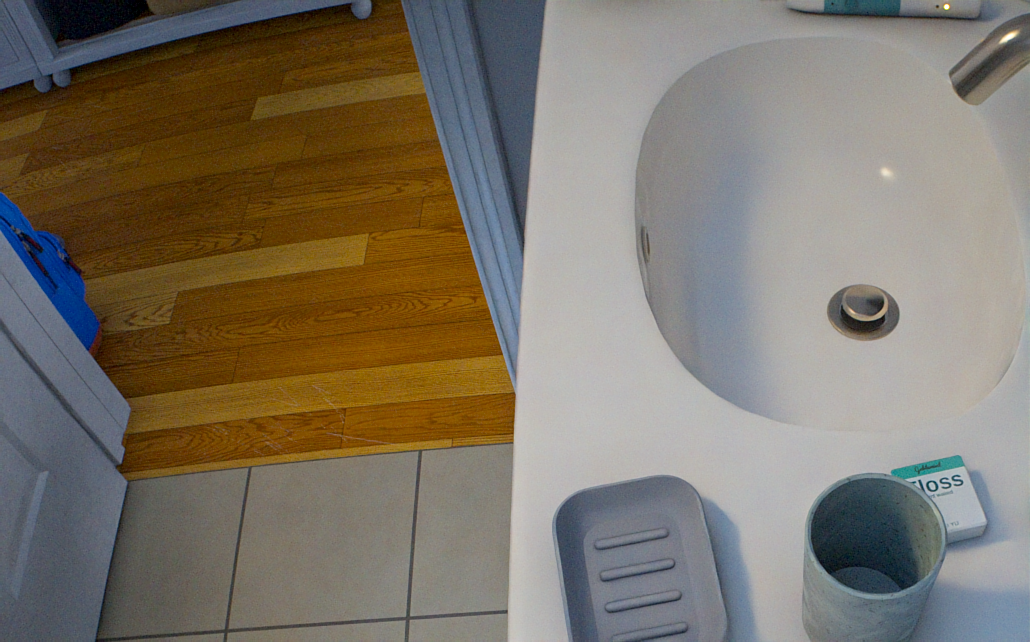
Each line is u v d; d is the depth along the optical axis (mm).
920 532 571
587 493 635
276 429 1752
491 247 1301
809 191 933
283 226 1940
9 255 1349
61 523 1486
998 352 791
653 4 854
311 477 1710
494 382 1788
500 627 1610
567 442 675
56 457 1468
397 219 1940
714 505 658
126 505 1690
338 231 1930
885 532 597
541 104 801
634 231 749
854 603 534
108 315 1862
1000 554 648
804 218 923
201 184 1997
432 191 1968
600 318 713
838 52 856
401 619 1613
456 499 1694
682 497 642
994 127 796
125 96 2138
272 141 2042
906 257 906
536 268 731
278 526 1674
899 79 862
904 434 680
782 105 898
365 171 1995
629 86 809
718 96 867
